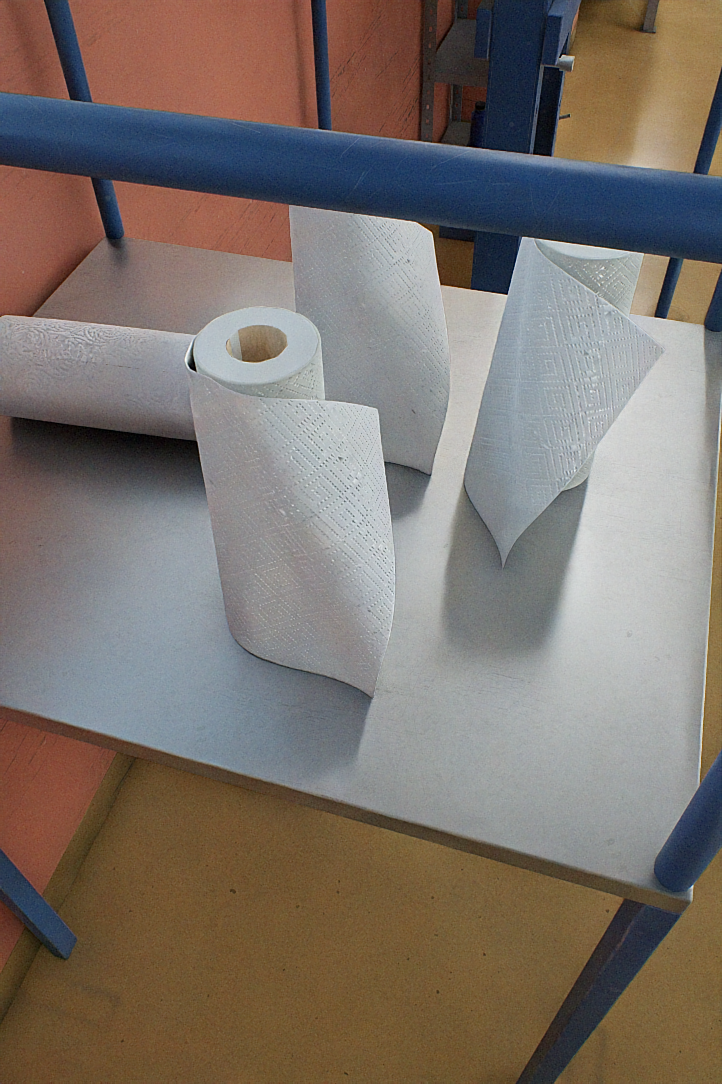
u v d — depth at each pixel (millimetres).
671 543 891
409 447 955
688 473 955
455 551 891
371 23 2392
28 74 1119
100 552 901
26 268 1196
